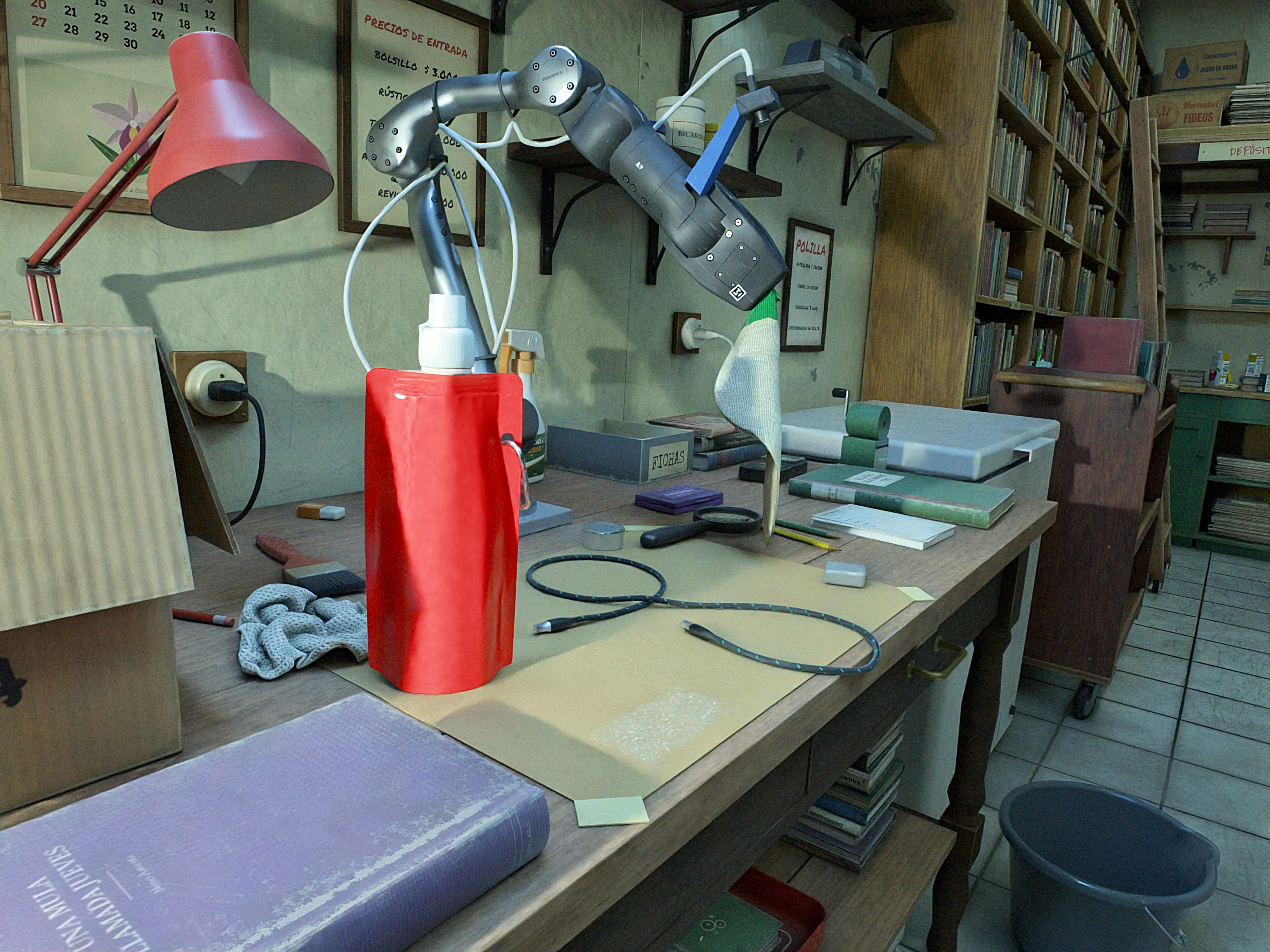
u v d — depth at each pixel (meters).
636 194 0.854
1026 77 2.492
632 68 1.460
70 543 0.374
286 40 0.958
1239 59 4.034
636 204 1.530
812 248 2.109
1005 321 2.989
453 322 0.522
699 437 1.403
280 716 0.512
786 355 2.107
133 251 0.864
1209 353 4.579
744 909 1.098
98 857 0.318
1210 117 3.905
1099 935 1.272
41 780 0.406
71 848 0.321
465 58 1.156
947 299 2.336
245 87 0.619
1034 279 2.910
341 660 0.596
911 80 2.316
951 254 2.313
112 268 0.850
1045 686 2.531
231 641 0.621
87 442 0.384
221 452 0.978
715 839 0.592
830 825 1.250
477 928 0.344
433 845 0.344
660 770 0.473
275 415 1.026
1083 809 1.528
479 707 0.537
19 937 0.274
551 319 1.398
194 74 0.604
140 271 0.873
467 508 0.542
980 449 1.479
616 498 1.171
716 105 1.687
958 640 1.077
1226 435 4.568
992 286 2.535
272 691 0.545
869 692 0.813
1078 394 2.202
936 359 2.378
